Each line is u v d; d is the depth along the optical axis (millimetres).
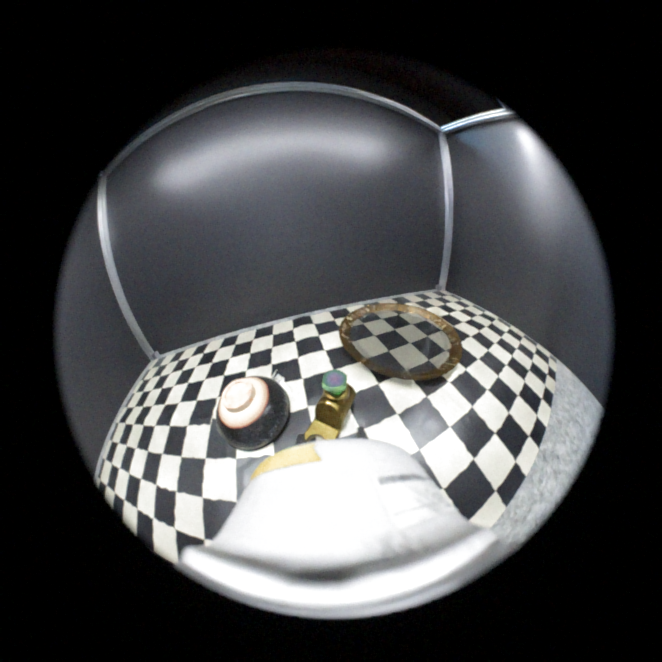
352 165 197
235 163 133
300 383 178
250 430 104
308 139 143
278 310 324
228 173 140
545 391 72
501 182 101
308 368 198
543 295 119
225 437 100
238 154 123
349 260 315
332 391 110
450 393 136
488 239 221
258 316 315
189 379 182
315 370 193
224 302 271
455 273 371
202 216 166
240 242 225
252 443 102
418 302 352
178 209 133
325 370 192
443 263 388
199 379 184
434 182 241
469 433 92
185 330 260
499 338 194
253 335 286
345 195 234
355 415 137
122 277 115
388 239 311
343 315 320
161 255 159
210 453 94
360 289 361
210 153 96
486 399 113
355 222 272
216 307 269
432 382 155
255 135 107
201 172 113
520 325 196
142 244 120
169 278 191
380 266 344
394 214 279
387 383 166
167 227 139
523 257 145
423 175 227
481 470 58
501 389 114
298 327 290
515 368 129
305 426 131
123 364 127
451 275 389
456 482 60
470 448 80
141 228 101
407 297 383
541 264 104
